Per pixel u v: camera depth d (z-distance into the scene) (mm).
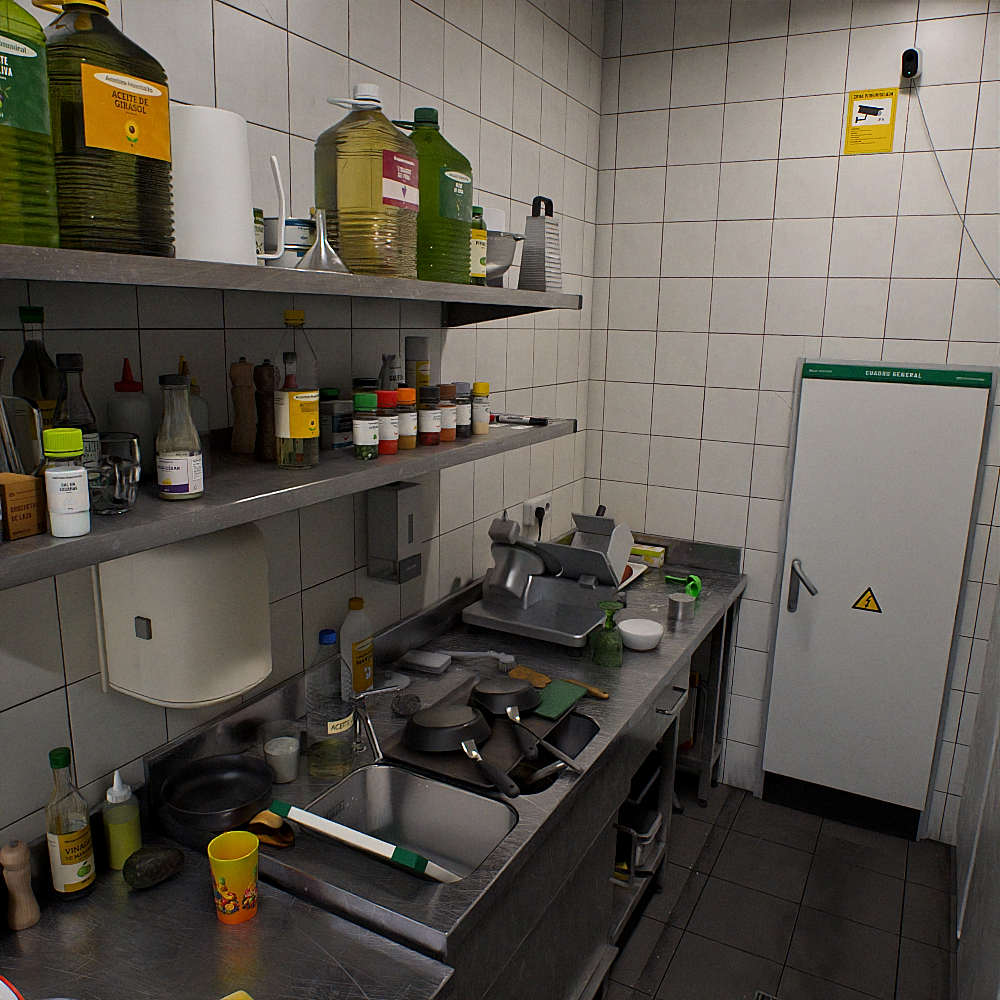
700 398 3095
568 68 2798
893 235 2688
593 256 3187
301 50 1691
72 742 1415
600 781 1861
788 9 2713
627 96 3021
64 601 1370
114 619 1381
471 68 2266
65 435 924
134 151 990
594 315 3237
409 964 1250
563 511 3232
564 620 2400
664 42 2923
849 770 3012
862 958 2396
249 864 1310
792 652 3038
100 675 1449
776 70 2766
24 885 1287
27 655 1321
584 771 1728
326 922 1334
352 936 1305
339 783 1664
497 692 1928
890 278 2717
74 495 939
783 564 3026
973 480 2651
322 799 1617
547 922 1680
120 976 1206
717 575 3103
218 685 1375
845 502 2855
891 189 2667
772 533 3055
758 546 3089
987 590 2741
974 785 2479
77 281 898
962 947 2157
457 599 2524
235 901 1311
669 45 2917
